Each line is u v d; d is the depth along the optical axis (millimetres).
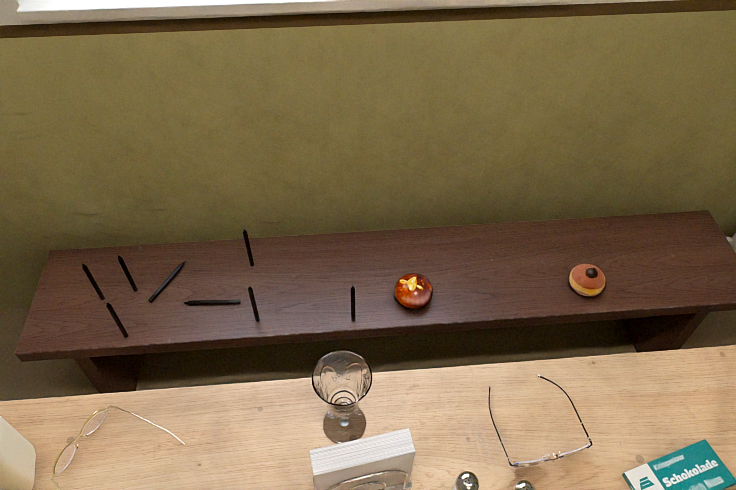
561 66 1476
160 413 996
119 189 1657
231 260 1597
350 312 1491
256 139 1566
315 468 811
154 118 1486
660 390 1031
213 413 997
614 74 1509
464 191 1787
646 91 1560
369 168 1681
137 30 1305
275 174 1666
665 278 1570
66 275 1559
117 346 1422
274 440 967
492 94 1523
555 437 974
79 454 949
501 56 1439
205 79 1414
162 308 1494
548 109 1576
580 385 1036
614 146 1701
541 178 1774
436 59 1429
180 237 1831
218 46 1352
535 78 1497
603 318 1522
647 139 1691
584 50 1447
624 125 1643
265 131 1548
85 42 1315
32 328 1452
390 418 993
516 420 993
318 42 1366
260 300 1513
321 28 1340
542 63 1464
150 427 980
